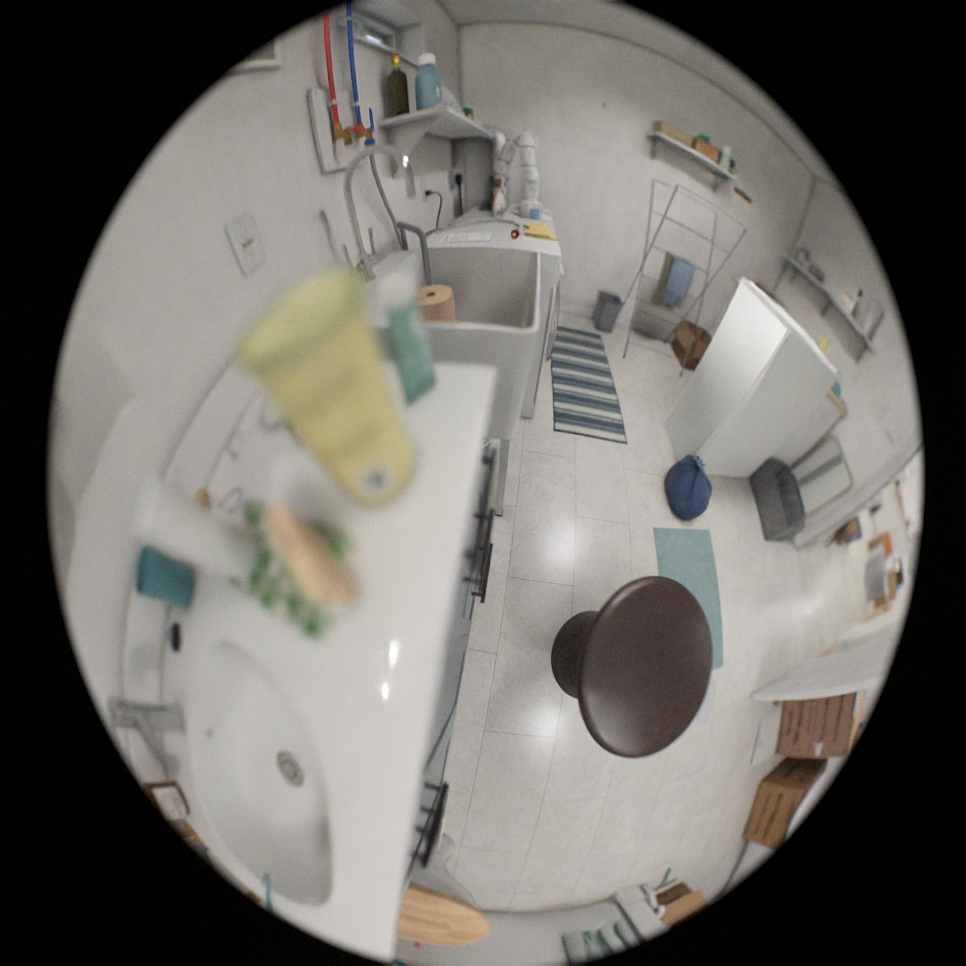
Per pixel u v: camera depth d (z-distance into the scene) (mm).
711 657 432
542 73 470
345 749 152
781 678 541
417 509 274
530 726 759
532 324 514
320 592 169
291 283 412
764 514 1079
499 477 923
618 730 390
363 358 157
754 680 642
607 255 1543
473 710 798
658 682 431
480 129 658
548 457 1330
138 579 110
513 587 1033
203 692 150
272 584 225
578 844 429
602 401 1520
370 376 171
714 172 592
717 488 1217
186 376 219
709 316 1569
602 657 481
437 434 320
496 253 723
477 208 1277
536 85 564
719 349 853
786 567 900
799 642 622
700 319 1638
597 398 1532
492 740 736
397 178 630
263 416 329
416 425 328
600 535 1126
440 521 267
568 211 1344
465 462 300
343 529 262
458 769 671
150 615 129
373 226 631
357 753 152
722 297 1363
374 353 172
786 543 977
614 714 412
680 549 1060
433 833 158
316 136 231
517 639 933
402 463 256
